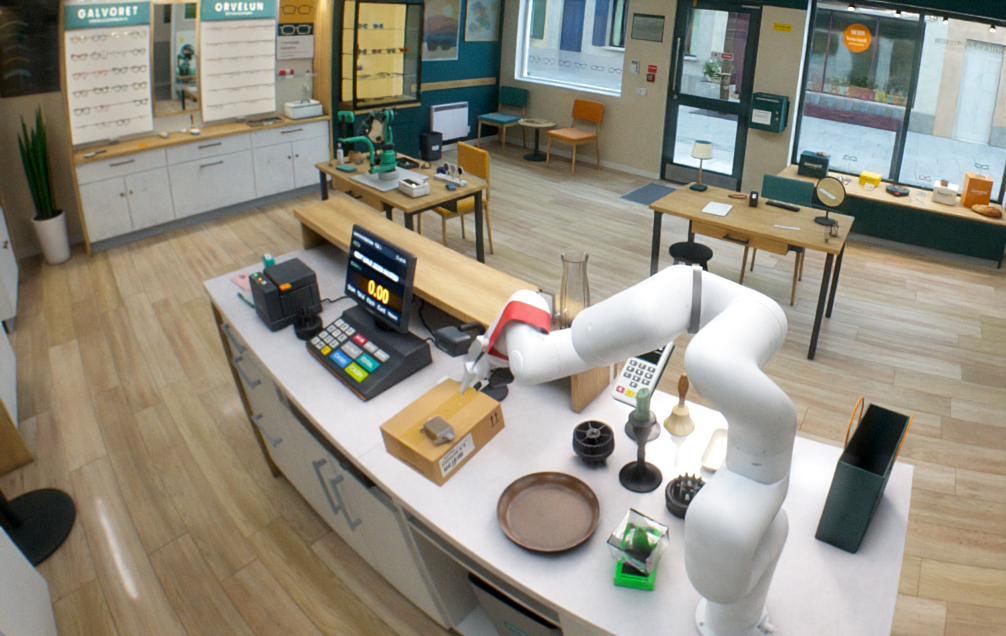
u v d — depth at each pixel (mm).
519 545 746
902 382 2876
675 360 2884
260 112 3663
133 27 2250
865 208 5053
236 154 3240
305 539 1134
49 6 1491
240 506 1097
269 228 3248
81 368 1103
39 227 1425
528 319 746
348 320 1180
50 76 1583
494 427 1007
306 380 966
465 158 3713
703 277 692
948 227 4810
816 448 1143
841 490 830
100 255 1909
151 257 2218
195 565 759
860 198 5055
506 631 994
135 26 2283
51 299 1296
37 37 1435
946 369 3027
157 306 1840
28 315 1088
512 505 831
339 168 2876
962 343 3348
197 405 1414
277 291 1096
